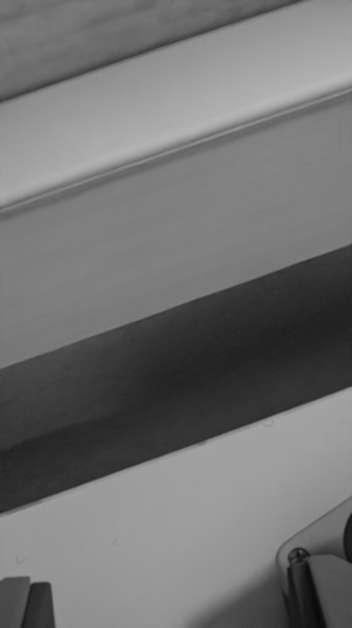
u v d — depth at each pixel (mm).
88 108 511
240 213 547
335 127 525
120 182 510
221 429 765
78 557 621
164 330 673
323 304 700
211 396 734
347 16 519
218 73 512
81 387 688
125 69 517
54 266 536
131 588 612
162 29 518
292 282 676
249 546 616
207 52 517
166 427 744
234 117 504
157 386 710
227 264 571
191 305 664
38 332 566
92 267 544
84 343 660
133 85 514
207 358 704
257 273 583
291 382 749
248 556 614
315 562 149
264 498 625
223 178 527
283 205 552
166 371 702
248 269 578
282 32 518
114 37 513
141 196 520
